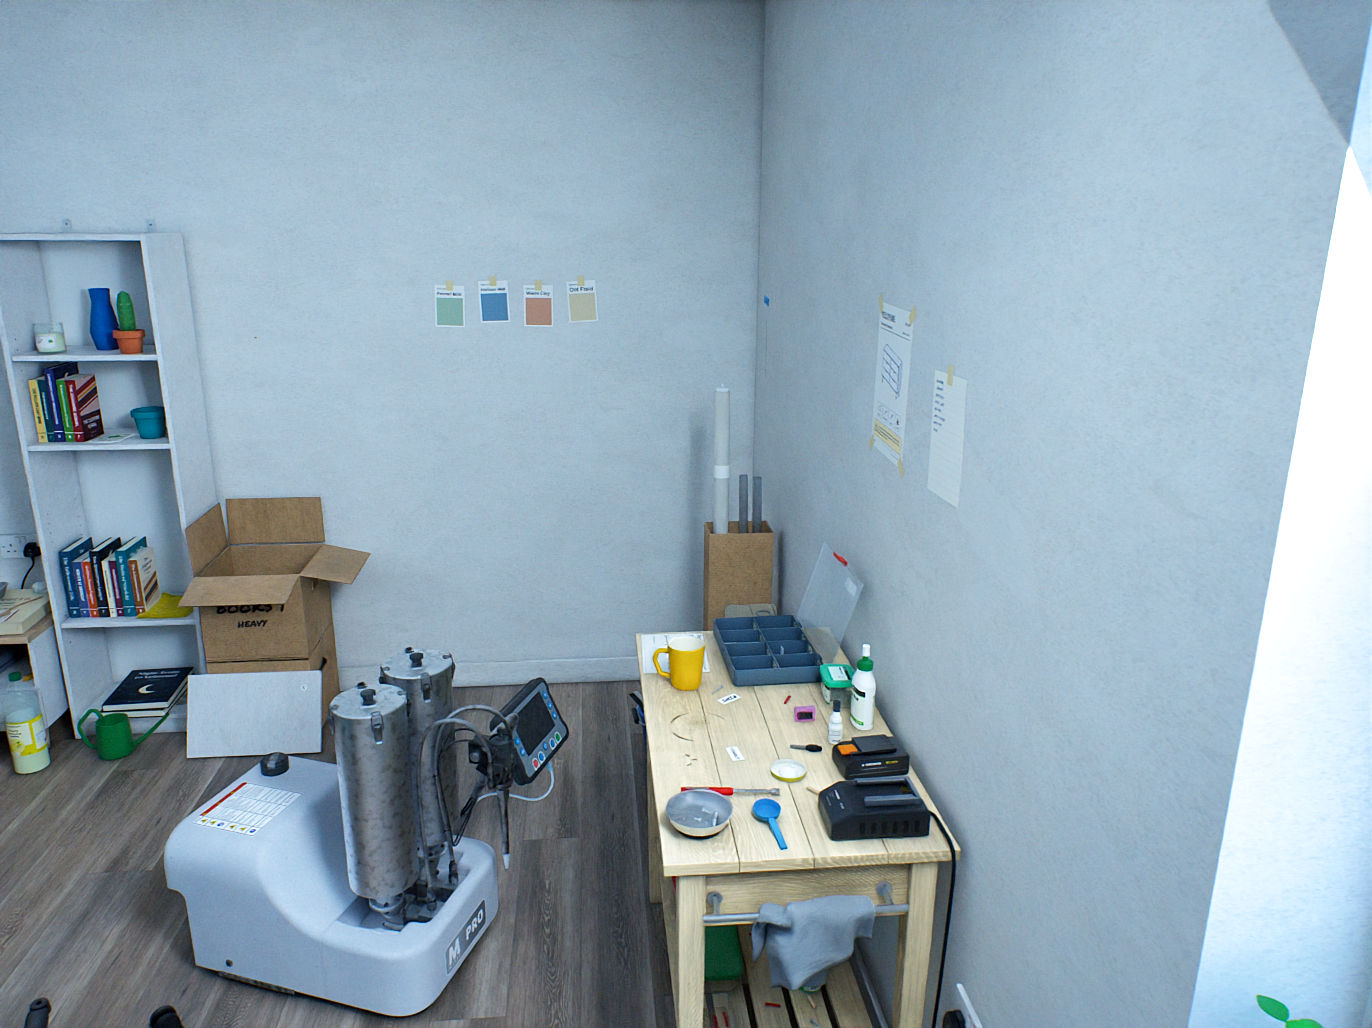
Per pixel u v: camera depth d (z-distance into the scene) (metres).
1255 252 0.878
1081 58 1.177
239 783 2.434
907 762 1.780
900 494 1.898
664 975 2.313
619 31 3.164
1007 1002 1.449
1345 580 0.876
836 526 2.398
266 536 3.492
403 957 2.119
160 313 3.020
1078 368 1.200
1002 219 1.409
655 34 3.176
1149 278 1.044
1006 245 1.397
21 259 3.059
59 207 3.157
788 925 1.532
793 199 2.811
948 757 1.670
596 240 3.337
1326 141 0.792
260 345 3.332
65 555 3.227
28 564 3.467
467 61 3.148
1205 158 0.946
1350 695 0.910
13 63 3.033
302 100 3.136
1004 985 1.458
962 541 1.586
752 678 2.119
